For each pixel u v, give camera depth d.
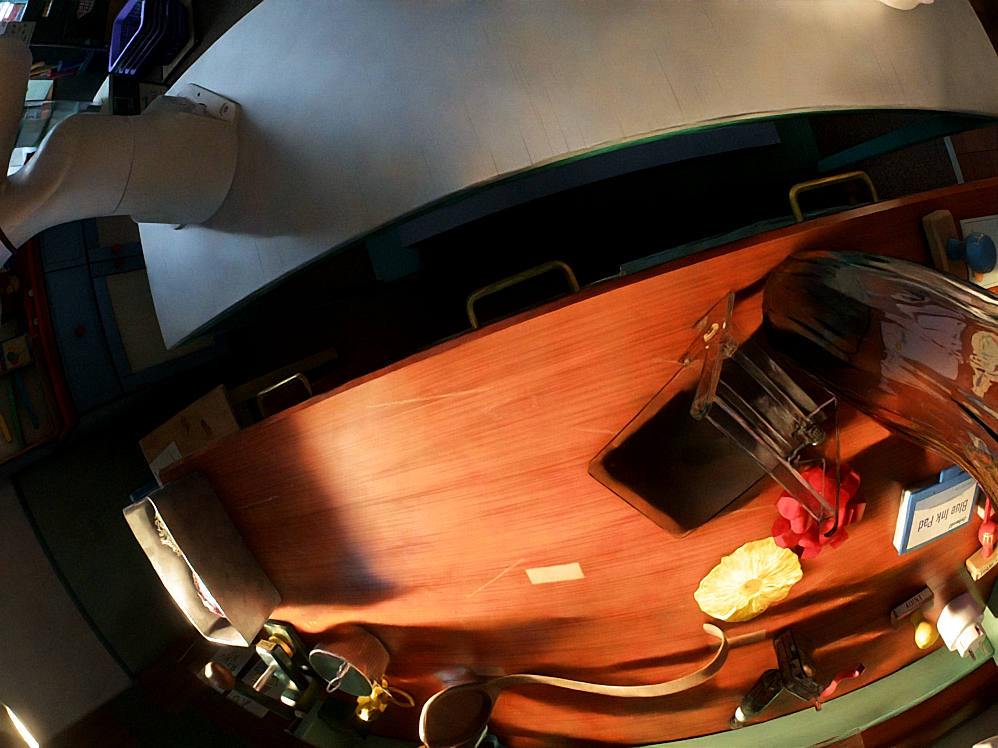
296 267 0.401
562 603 0.337
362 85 0.326
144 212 0.320
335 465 0.345
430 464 0.321
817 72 0.231
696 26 0.248
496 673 0.389
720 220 0.983
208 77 0.349
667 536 0.296
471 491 0.320
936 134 0.312
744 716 0.317
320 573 0.400
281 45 0.322
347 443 0.335
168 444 0.998
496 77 0.303
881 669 0.290
